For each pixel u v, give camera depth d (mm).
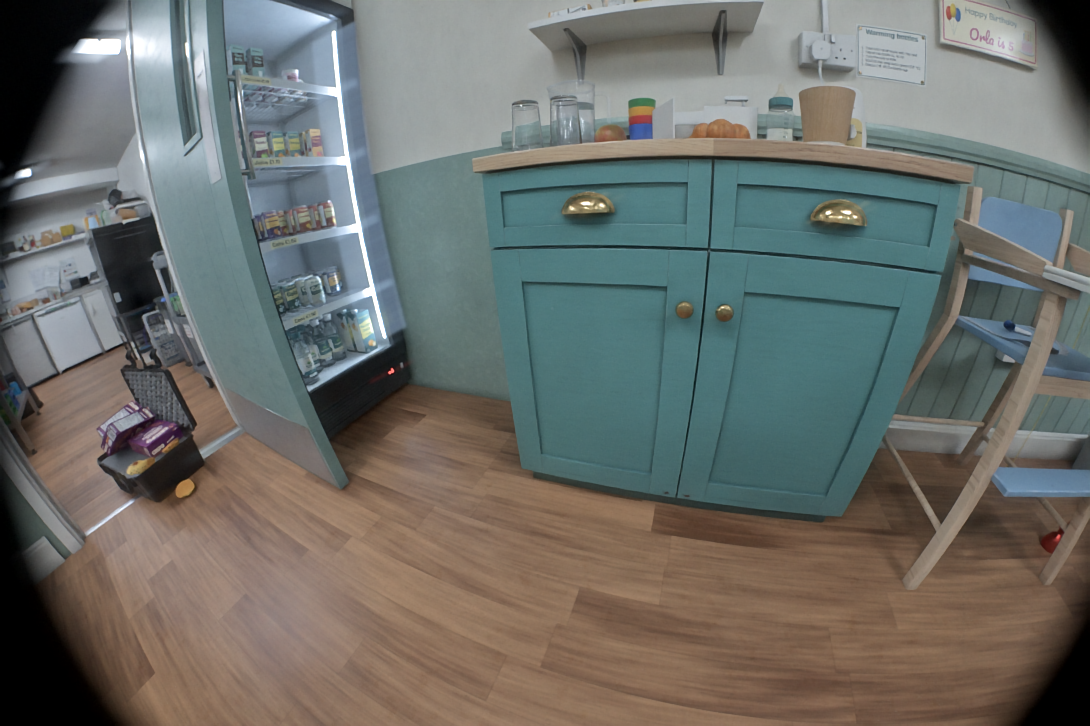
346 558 762
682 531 832
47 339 1961
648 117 749
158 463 840
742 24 631
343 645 557
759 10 555
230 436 1234
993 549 553
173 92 535
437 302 1371
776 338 602
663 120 677
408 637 593
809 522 793
